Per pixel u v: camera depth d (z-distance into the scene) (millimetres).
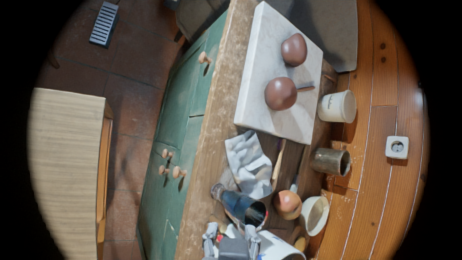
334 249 602
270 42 449
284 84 400
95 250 369
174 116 748
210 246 177
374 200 535
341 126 686
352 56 670
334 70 706
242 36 442
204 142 404
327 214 626
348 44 691
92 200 366
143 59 1022
